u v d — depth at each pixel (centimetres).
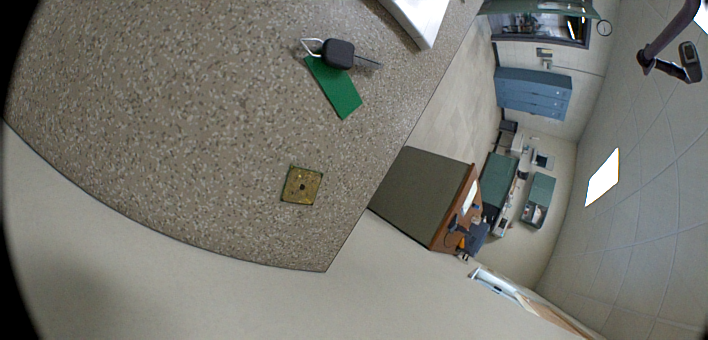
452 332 19.5
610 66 96.0
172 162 7.9
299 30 11.1
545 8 106.9
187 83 7.2
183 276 7.0
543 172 339.4
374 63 15.6
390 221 134.5
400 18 15.6
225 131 10.3
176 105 7.1
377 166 21.7
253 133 11.8
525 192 355.6
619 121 91.4
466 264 138.3
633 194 54.8
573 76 184.8
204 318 5.8
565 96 207.1
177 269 7.0
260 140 12.3
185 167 8.7
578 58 149.4
